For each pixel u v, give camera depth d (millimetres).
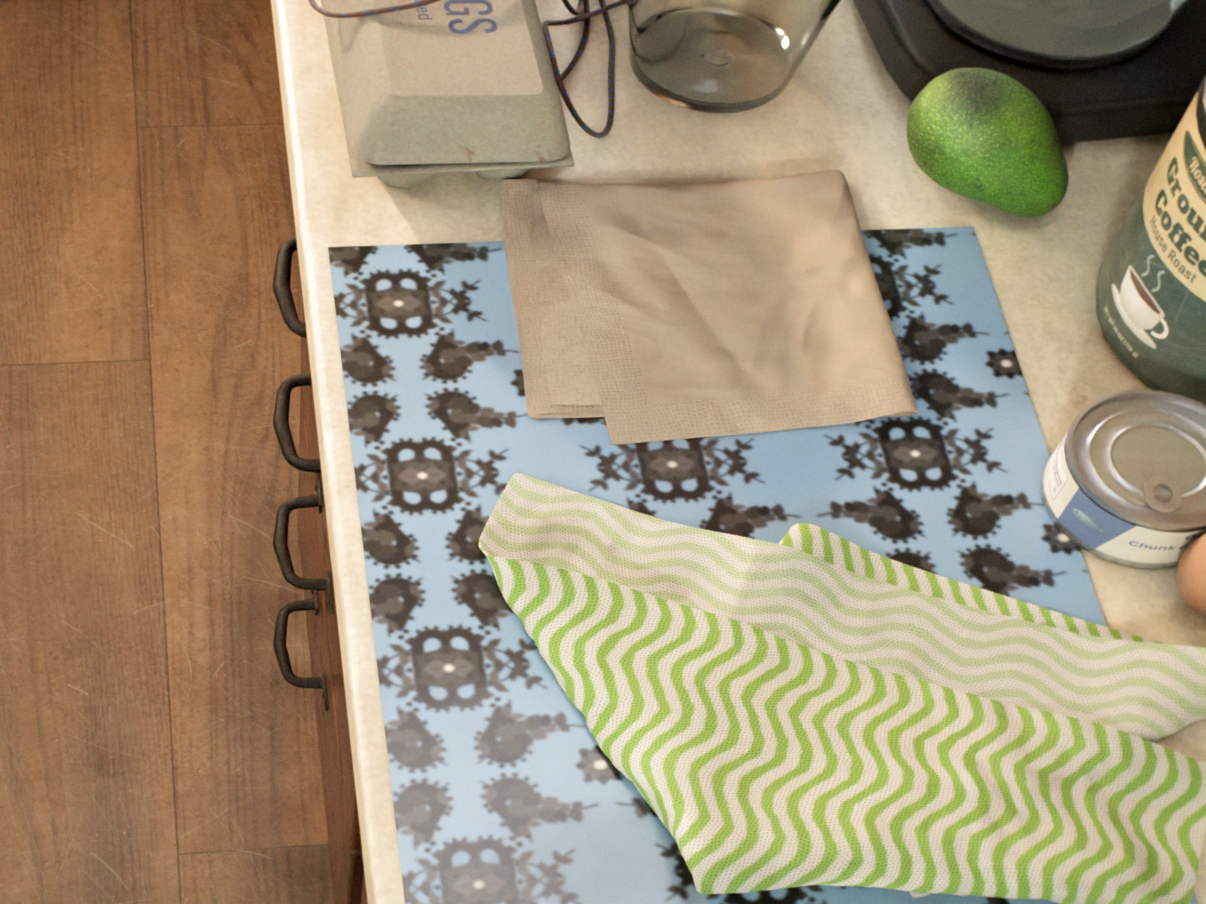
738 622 979
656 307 1086
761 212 1126
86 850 1871
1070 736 961
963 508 1036
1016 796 935
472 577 994
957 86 1088
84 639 1987
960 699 972
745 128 1167
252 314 2212
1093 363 1094
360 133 1073
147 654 1983
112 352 2172
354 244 1101
